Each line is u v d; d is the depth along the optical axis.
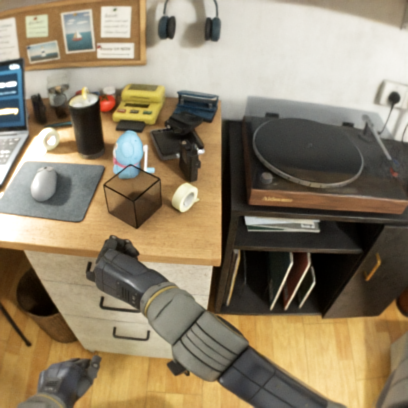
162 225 0.684
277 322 1.331
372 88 1.007
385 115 1.077
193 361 0.358
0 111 0.823
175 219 0.697
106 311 0.868
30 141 0.860
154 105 0.945
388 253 0.941
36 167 0.781
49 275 0.751
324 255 1.294
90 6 0.826
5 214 0.675
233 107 1.095
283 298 1.297
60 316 1.025
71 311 0.886
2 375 1.056
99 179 0.762
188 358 0.360
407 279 1.053
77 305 0.855
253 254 1.440
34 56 0.931
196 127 0.929
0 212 0.675
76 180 0.756
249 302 1.281
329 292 1.201
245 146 0.927
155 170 0.797
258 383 0.358
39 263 0.716
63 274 0.743
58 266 0.720
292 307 1.272
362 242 0.977
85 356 1.173
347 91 1.025
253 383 0.358
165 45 0.940
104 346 1.075
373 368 1.181
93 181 0.756
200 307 0.411
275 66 0.981
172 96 1.070
